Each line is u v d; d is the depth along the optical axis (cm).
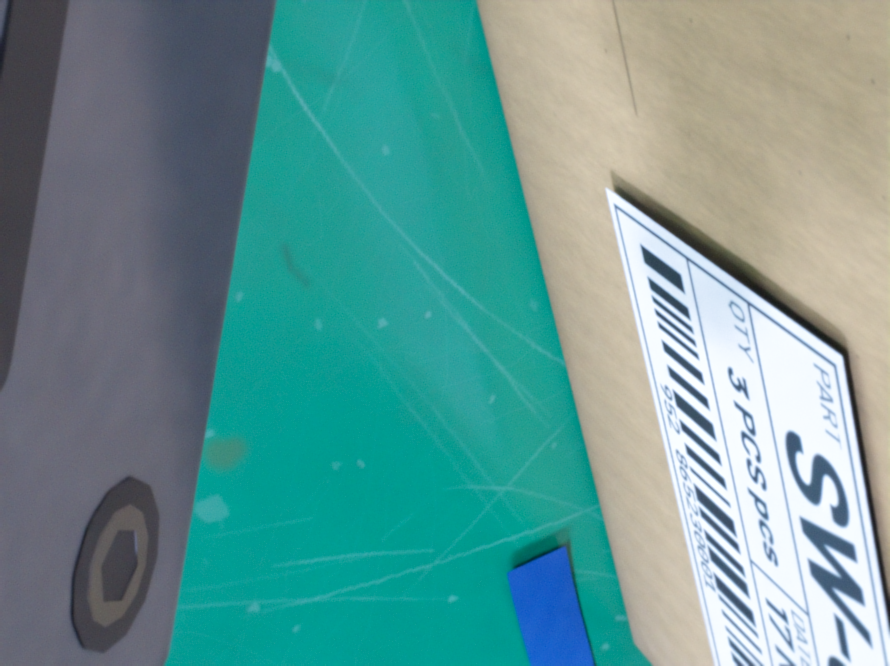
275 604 33.0
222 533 32.0
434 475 33.2
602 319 30.0
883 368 21.0
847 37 18.8
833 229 20.8
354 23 29.2
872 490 22.7
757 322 23.5
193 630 32.6
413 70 29.9
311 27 29.0
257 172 29.6
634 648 36.5
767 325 23.2
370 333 31.5
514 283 32.2
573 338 31.8
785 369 23.2
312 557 32.9
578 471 34.3
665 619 33.3
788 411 23.7
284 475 32.0
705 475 27.7
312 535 32.7
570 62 26.7
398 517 33.2
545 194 30.1
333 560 33.1
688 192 24.5
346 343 31.4
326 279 30.8
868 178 19.6
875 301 20.6
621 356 29.8
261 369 31.0
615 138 26.2
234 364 30.8
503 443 33.4
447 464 33.2
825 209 20.8
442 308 31.9
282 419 31.6
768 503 25.7
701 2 21.8
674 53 23.1
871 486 22.7
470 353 32.4
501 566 34.5
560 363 33.2
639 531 32.7
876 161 19.3
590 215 28.5
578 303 30.8
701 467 27.7
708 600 30.0
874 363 21.2
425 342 32.0
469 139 30.8
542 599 35.1
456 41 30.0
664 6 22.8
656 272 26.2
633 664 36.7
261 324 30.7
